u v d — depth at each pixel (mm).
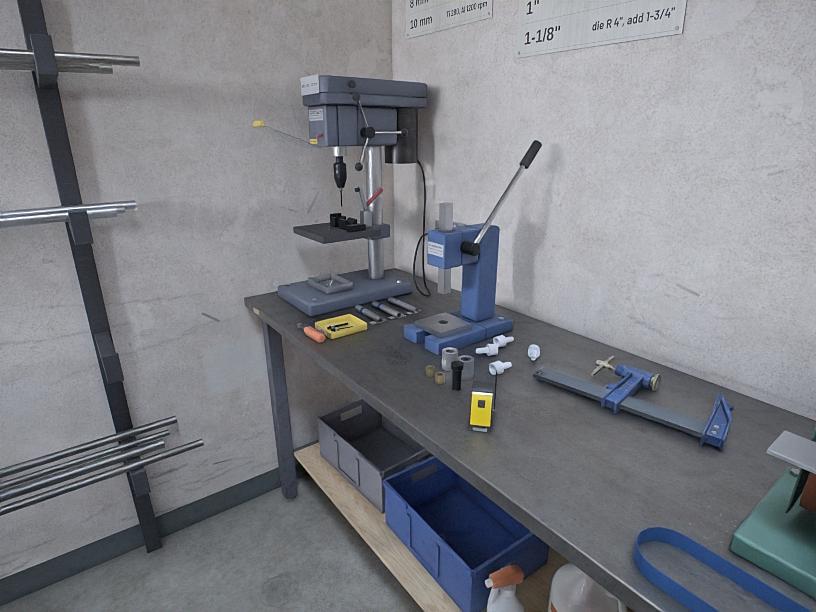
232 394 1743
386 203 1927
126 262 1418
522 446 854
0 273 1240
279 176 1632
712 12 932
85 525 1545
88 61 1024
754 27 882
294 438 1963
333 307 1506
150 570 1588
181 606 1464
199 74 1400
